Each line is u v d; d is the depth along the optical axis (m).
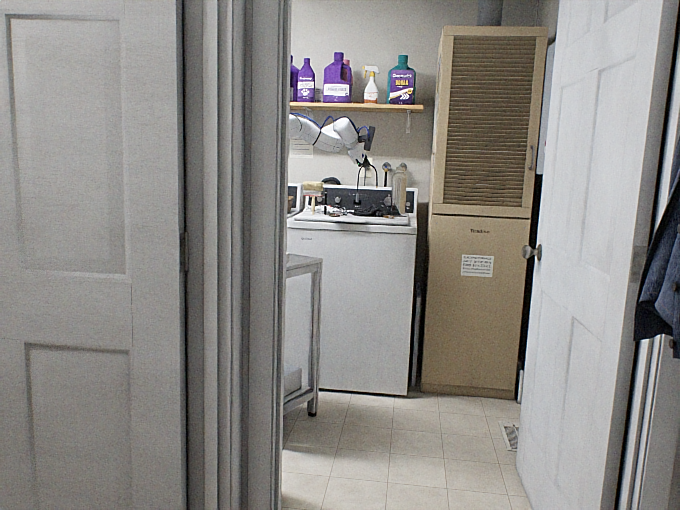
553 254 1.960
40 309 1.298
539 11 3.209
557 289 1.894
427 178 3.515
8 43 1.209
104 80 1.201
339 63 3.234
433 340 3.037
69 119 1.222
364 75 3.296
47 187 1.251
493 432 2.673
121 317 1.283
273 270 1.334
